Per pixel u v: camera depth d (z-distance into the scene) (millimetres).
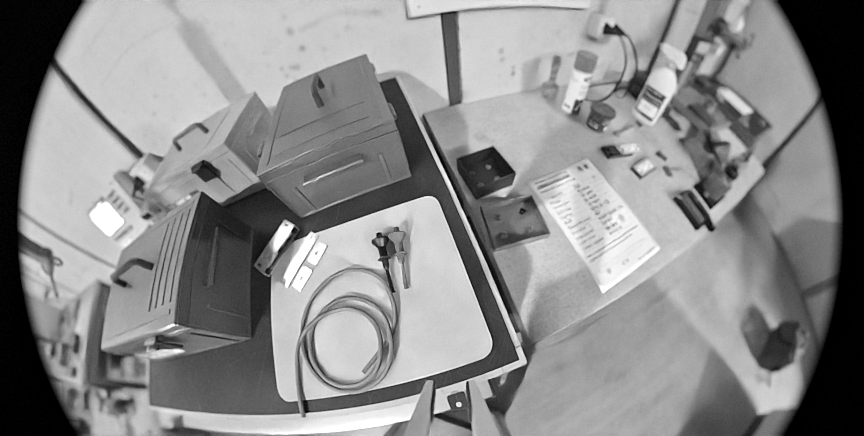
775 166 808
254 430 230
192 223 219
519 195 499
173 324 150
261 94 472
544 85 650
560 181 504
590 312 354
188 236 208
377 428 938
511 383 992
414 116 448
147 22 185
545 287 392
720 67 690
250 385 221
